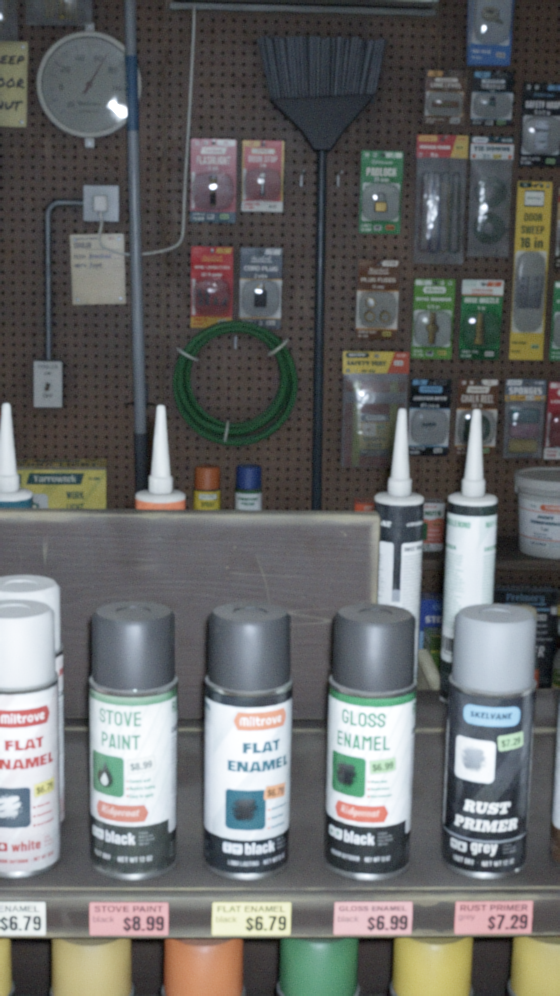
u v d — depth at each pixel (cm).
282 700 114.1
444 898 113.6
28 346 376.1
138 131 352.4
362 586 148.5
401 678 113.7
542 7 365.8
